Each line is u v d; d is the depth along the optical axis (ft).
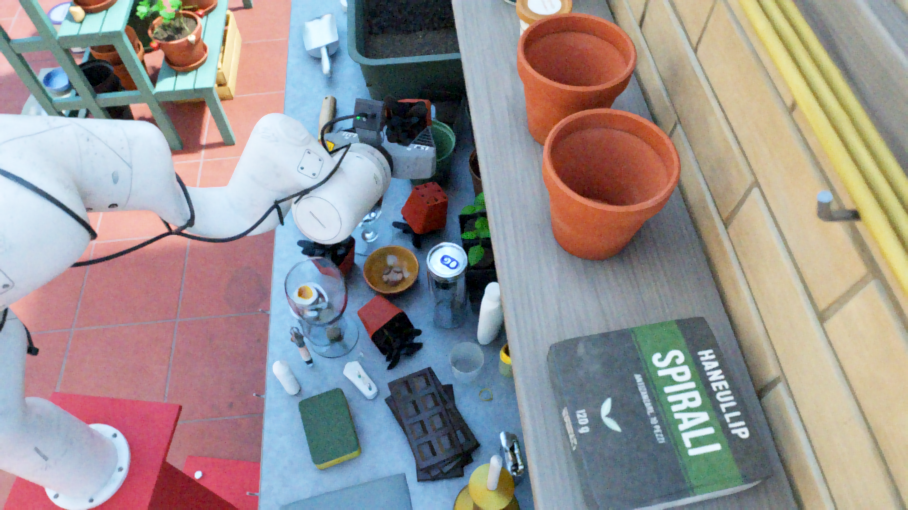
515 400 2.961
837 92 0.984
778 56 1.012
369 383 2.896
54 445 2.541
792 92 0.981
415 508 2.702
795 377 1.403
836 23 1.041
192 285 6.571
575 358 1.492
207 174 7.407
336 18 4.559
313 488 2.755
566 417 1.452
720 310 1.669
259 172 2.175
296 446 2.858
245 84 8.250
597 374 1.468
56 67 8.534
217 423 5.753
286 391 2.977
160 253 6.800
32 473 2.544
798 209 1.338
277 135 2.139
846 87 0.978
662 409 1.419
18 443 2.335
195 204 2.198
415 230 3.350
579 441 1.383
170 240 6.893
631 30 2.229
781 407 1.468
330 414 2.831
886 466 1.147
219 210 2.270
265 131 2.135
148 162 1.819
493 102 2.113
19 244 1.471
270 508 2.711
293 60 4.314
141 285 6.581
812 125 0.938
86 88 6.699
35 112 7.843
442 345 3.123
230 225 2.268
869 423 1.186
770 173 1.433
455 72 3.816
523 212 1.859
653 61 2.091
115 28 6.115
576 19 1.878
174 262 6.733
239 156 7.559
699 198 1.813
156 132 1.871
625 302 1.688
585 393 1.443
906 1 0.982
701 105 1.749
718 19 1.599
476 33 2.313
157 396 5.904
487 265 3.201
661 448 1.371
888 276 1.089
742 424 1.396
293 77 4.219
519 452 2.632
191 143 7.687
